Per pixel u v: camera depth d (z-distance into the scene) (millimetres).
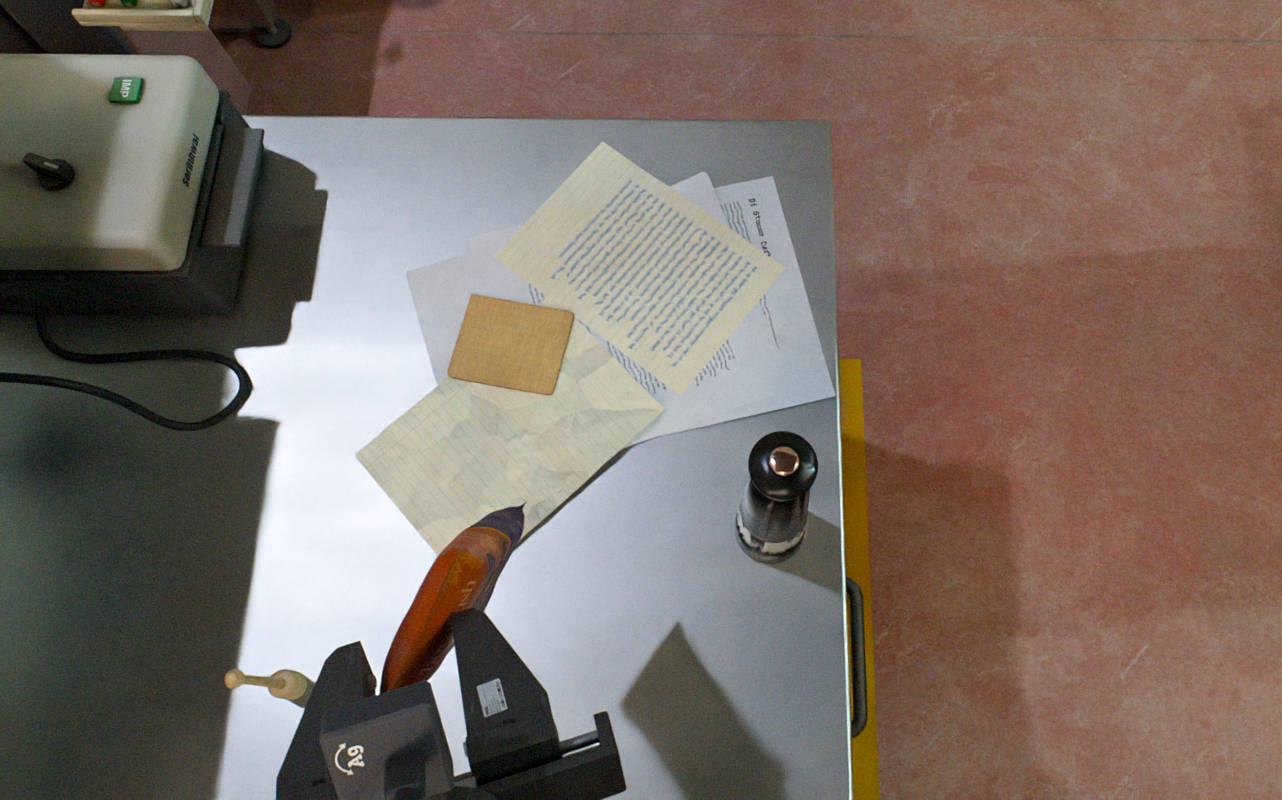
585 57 2047
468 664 462
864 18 2089
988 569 1696
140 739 805
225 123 911
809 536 868
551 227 965
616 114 2001
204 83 870
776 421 903
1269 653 1654
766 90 2025
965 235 1916
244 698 816
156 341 923
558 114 1999
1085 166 1972
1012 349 1836
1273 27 2094
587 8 2090
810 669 829
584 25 2075
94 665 824
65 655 826
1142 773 1588
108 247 800
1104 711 1620
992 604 1676
